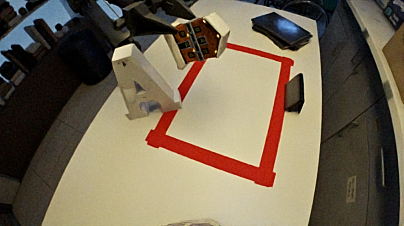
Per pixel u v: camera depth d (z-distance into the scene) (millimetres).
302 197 372
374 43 470
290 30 605
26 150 1096
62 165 1131
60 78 1298
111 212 355
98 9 363
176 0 246
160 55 595
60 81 1310
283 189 383
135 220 350
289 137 442
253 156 420
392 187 342
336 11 1063
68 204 354
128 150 428
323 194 732
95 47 1270
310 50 617
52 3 1108
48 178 1073
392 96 355
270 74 544
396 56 374
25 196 980
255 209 364
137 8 197
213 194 381
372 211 387
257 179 395
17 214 896
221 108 483
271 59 579
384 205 349
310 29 700
